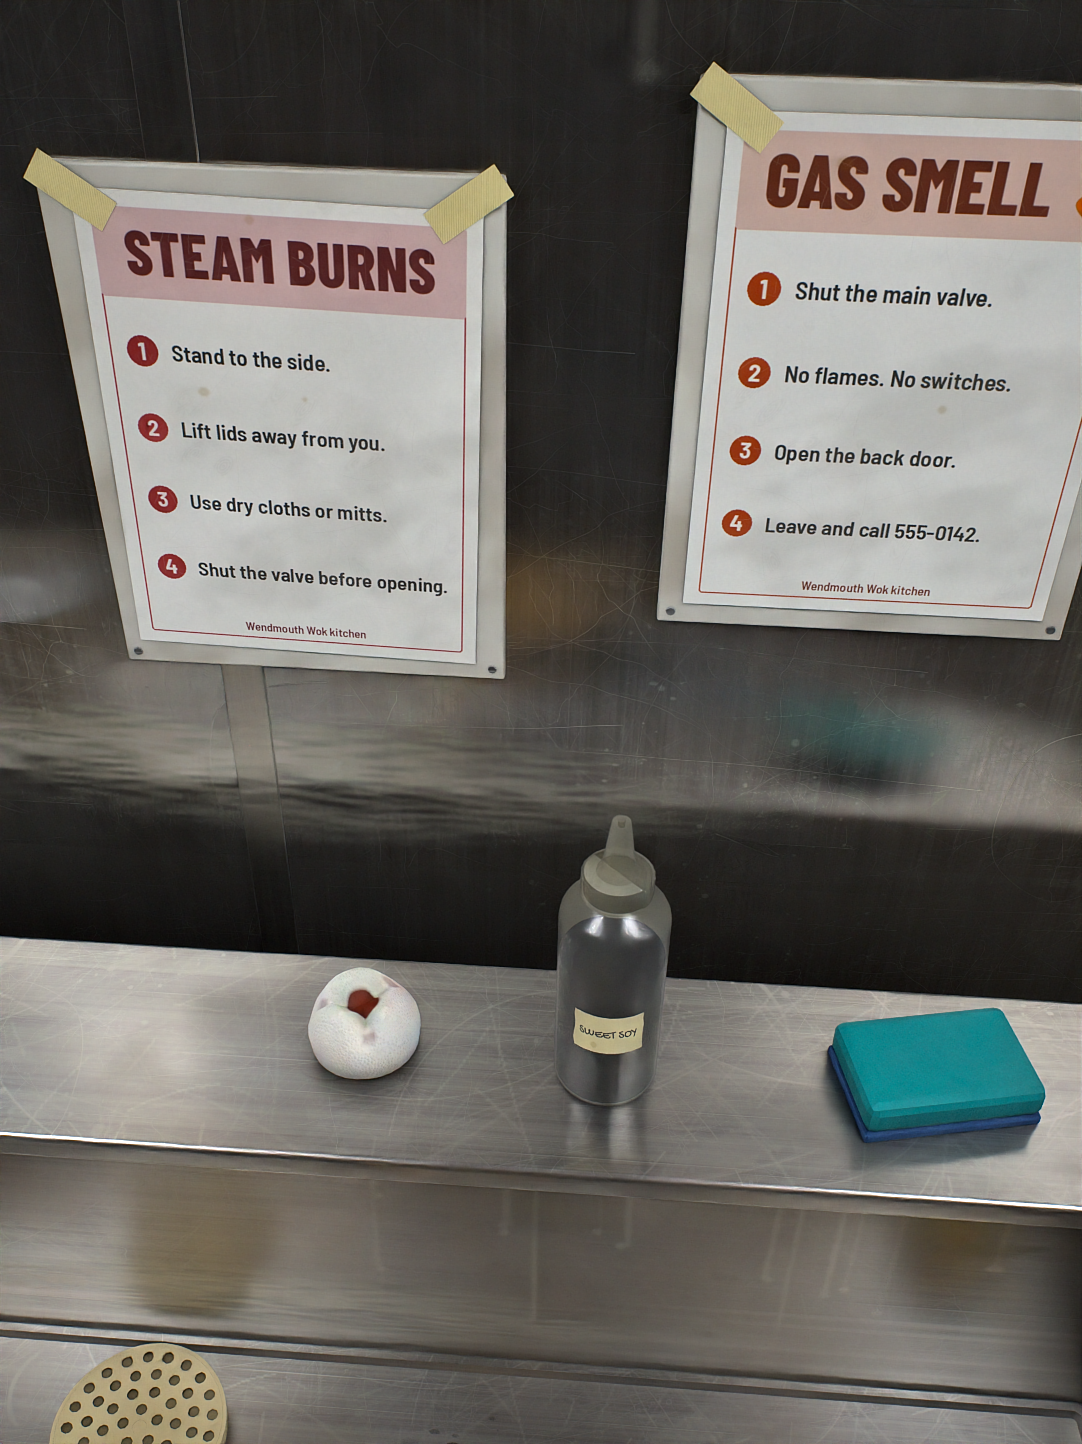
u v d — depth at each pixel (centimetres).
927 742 87.3
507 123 66.8
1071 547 77.7
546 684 86.6
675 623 83.3
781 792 90.5
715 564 79.8
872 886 94.9
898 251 68.4
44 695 89.9
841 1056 81.4
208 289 72.1
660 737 88.5
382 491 78.5
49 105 67.8
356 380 74.5
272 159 68.6
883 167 66.1
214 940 102.9
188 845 97.2
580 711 87.7
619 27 63.9
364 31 64.8
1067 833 90.9
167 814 95.5
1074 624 81.4
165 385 75.5
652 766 90.0
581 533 80.0
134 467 78.6
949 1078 78.9
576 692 86.8
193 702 89.5
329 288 71.6
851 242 68.3
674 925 98.5
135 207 69.8
